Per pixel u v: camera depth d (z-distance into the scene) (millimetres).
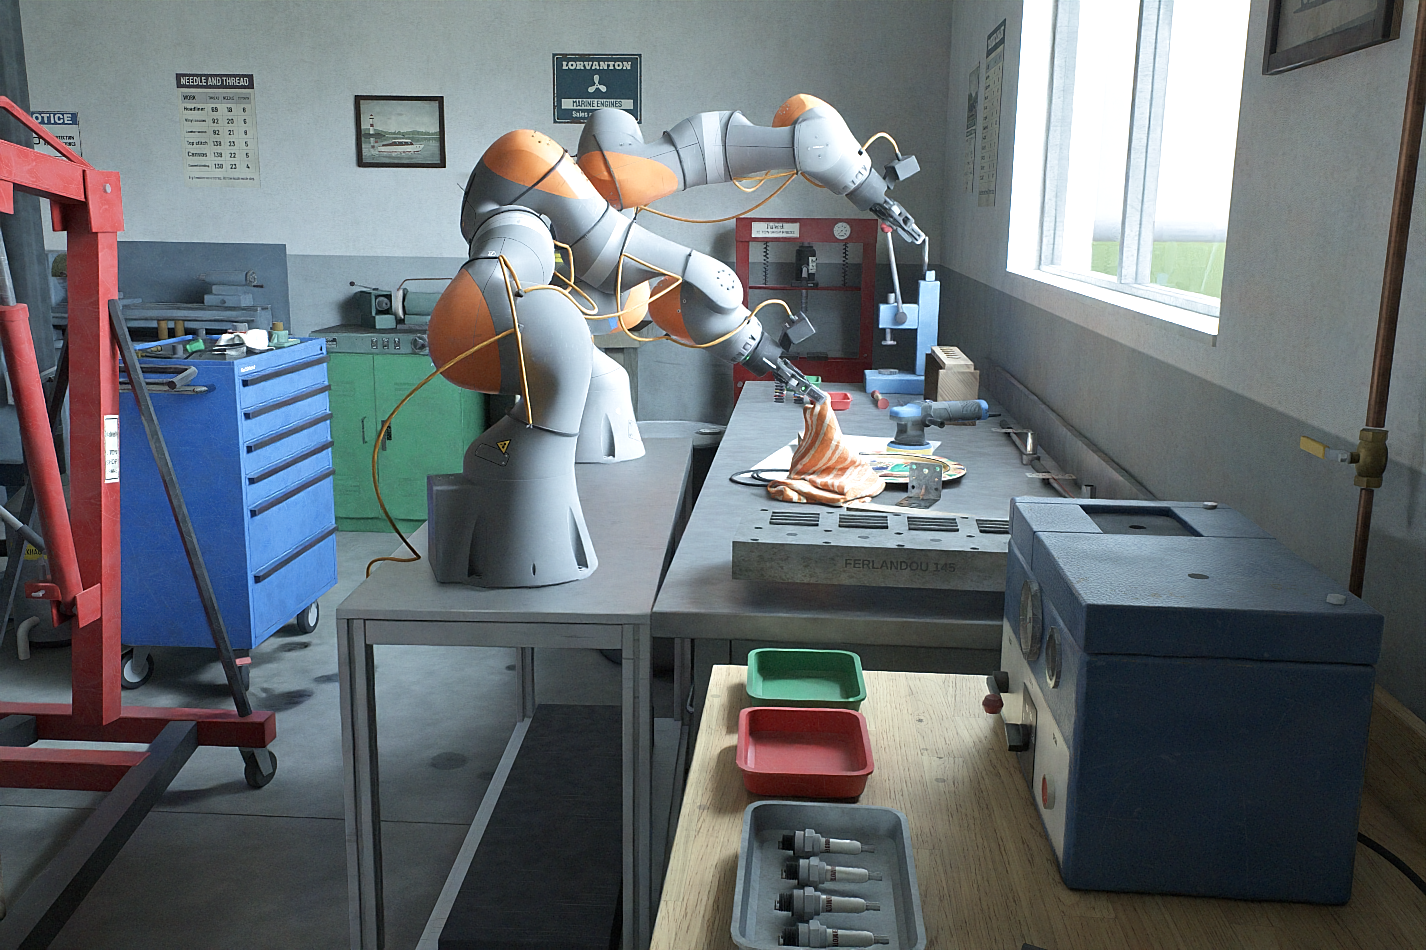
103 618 3082
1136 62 2671
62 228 3010
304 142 5887
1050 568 1118
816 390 2419
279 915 2649
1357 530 1219
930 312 3812
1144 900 1021
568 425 1930
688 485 3151
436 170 5863
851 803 1178
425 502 5653
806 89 5659
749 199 5775
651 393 5990
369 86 5812
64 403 5718
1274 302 1580
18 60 3930
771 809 1109
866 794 1196
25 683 3909
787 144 2433
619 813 2558
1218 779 1001
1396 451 1244
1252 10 1698
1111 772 1007
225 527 3694
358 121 5831
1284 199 1558
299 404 4054
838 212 5754
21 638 4098
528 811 2563
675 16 5643
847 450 2458
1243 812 1005
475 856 2386
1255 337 1643
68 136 5968
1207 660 985
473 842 2646
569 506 1958
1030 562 1218
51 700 3777
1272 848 1009
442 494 1913
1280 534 1538
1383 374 1183
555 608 1811
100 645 3083
